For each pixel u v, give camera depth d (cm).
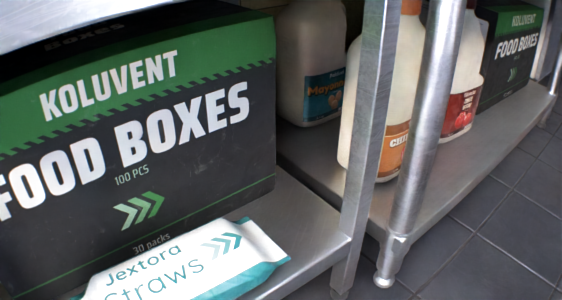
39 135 28.1
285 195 52.5
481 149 66.7
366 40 33.3
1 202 27.6
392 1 30.3
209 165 43.3
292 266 42.4
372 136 37.8
